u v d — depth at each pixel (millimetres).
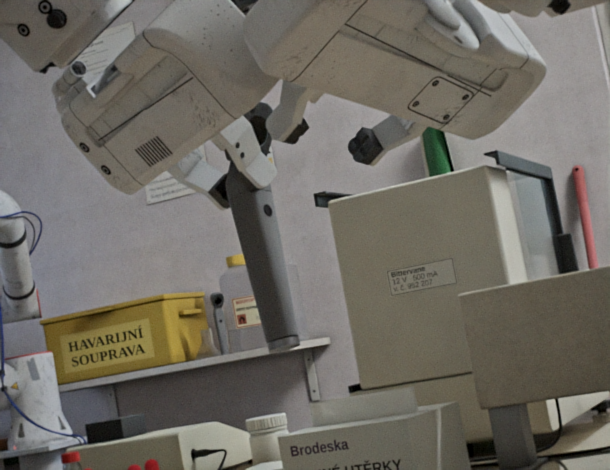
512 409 1098
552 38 2941
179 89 697
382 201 1325
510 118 2981
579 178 2880
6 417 3607
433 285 1298
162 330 3104
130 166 792
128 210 3441
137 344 3134
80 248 3508
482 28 692
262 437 1573
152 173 783
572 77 2919
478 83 719
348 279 1340
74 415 3505
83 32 707
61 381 3232
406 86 688
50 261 3551
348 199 1342
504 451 1101
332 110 3182
